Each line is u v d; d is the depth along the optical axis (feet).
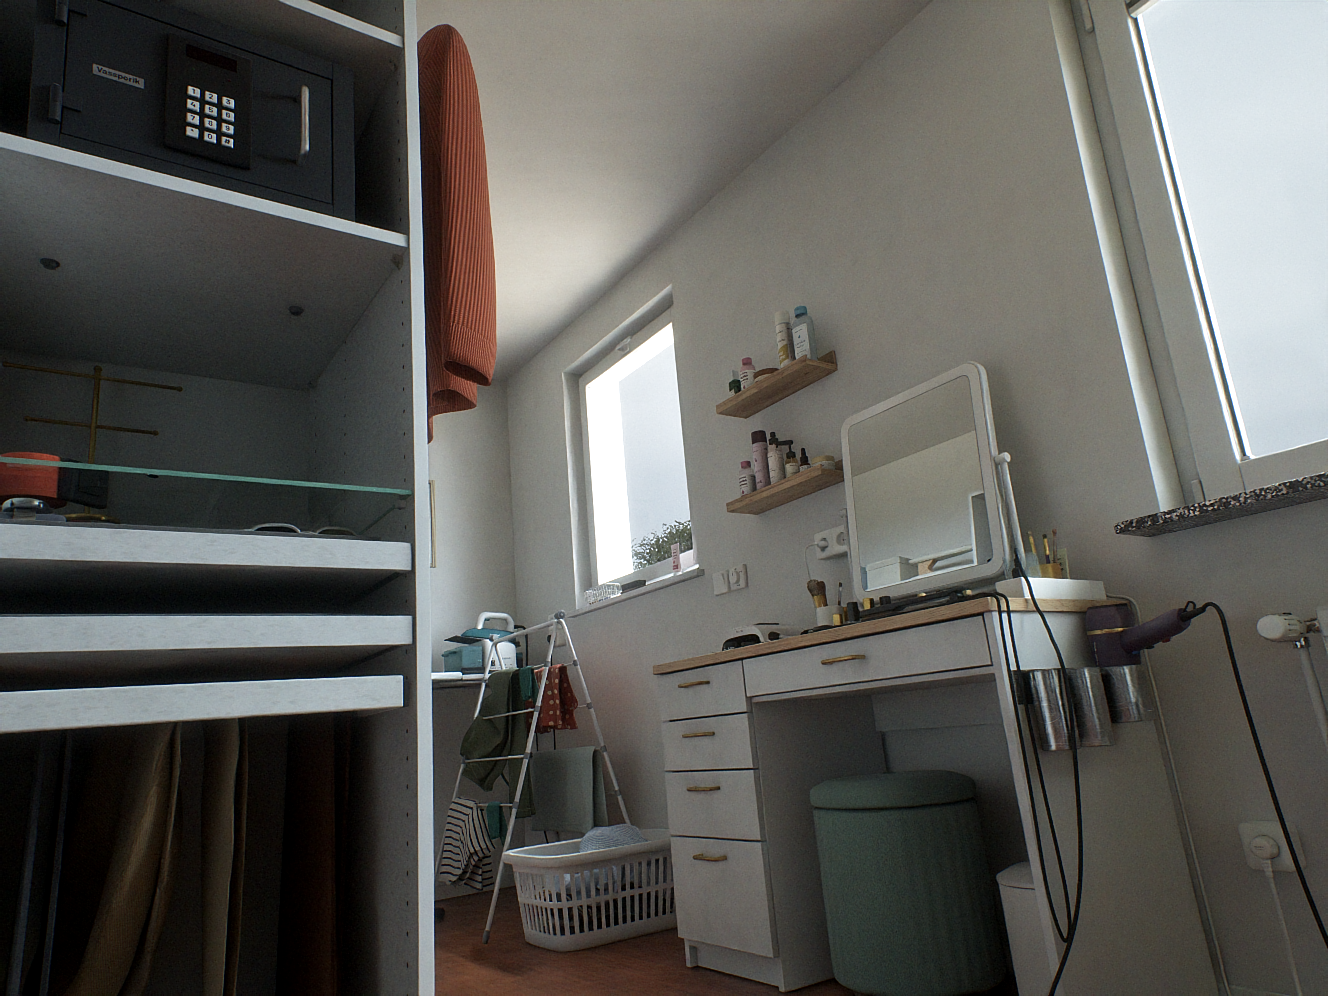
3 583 3.332
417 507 3.737
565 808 11.014
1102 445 6.401
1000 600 5.336
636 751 11.075
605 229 11.032
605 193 10.318
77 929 3.742
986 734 7.004
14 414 4.641
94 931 3.445
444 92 4.430
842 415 8.546
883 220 8.301
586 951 8.514
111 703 3.001
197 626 3.189
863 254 8.479
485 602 13.995
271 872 4.741
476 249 4.250
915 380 7.841
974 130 7.535
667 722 7.954
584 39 8.083
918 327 7.859
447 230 4.174
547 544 13.514
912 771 6.833
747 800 6.983
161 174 3.530
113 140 3.520
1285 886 5.328
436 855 12.628
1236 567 5.640
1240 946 5.498
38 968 3.484
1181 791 5.815
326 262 4.116
